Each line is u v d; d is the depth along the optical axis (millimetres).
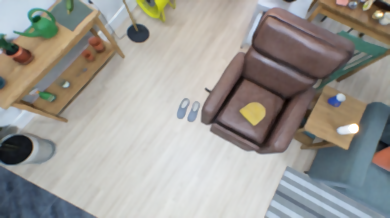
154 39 2218
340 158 1553
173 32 2261
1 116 1654
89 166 1835
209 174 1904
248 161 1969
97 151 1872
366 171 1427
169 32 2256
